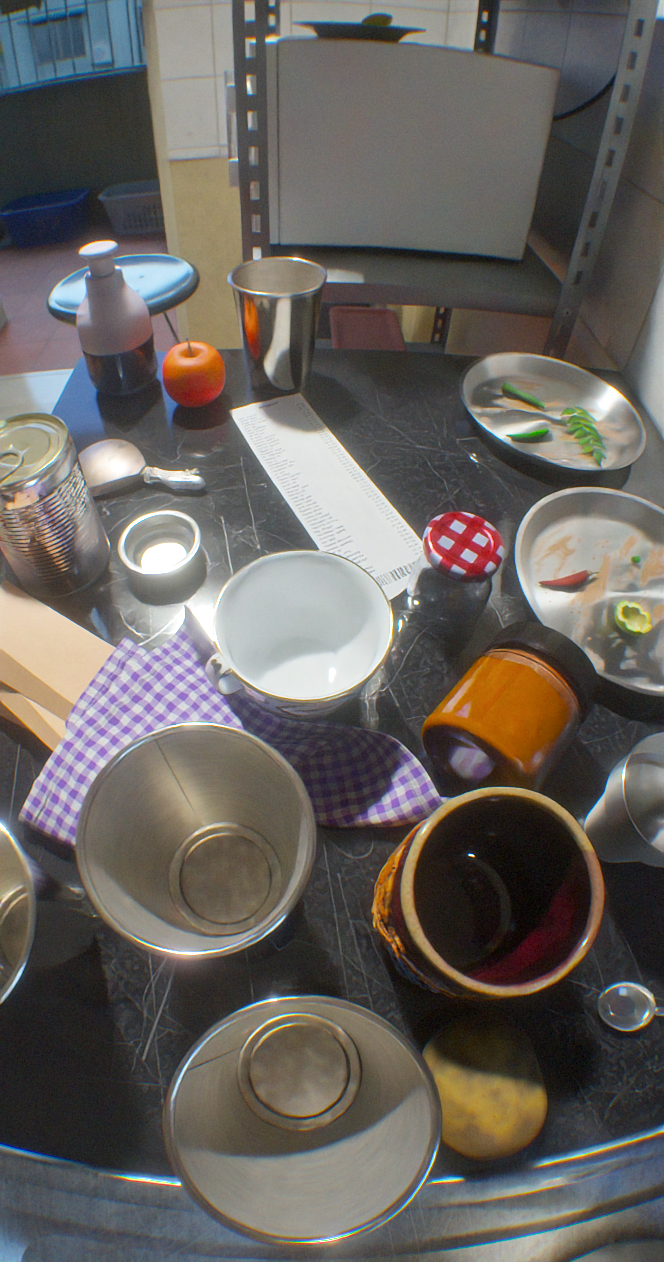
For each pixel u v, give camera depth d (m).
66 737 0.296
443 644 0.371
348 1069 0.224
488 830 0.260
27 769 0.317
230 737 0.221
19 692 0.314
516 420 0.518
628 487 0.467
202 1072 0.169
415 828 0.250
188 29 1.026
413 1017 0.240
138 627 0.379
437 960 0.180
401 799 0.290
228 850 0.292
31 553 0.351
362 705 0.346
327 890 0.281
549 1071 0.218
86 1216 0.171
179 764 0.240
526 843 0.245
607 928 0.260
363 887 0.282
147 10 1.045
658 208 0.457
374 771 0.310
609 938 0.257
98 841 0.205
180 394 0.492
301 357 0.507
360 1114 0.196
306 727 0.332
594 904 0.190
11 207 3.028
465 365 0.576
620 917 0.263
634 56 0.377
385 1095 0.184
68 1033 0.231
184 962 0.257
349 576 0.321
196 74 1.128
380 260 0.658
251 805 0.271
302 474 0.465
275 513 0.441
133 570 0.408
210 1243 0.167
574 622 0.380
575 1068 0.217
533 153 0.535
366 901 0.277
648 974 0.242
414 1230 0.171
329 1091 0.218
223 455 0.482
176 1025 0.238
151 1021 0.238
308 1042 0.233
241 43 0.395
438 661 0.364
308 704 0.279
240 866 0.287
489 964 0.245
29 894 0.178
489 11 0.678
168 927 0.224
